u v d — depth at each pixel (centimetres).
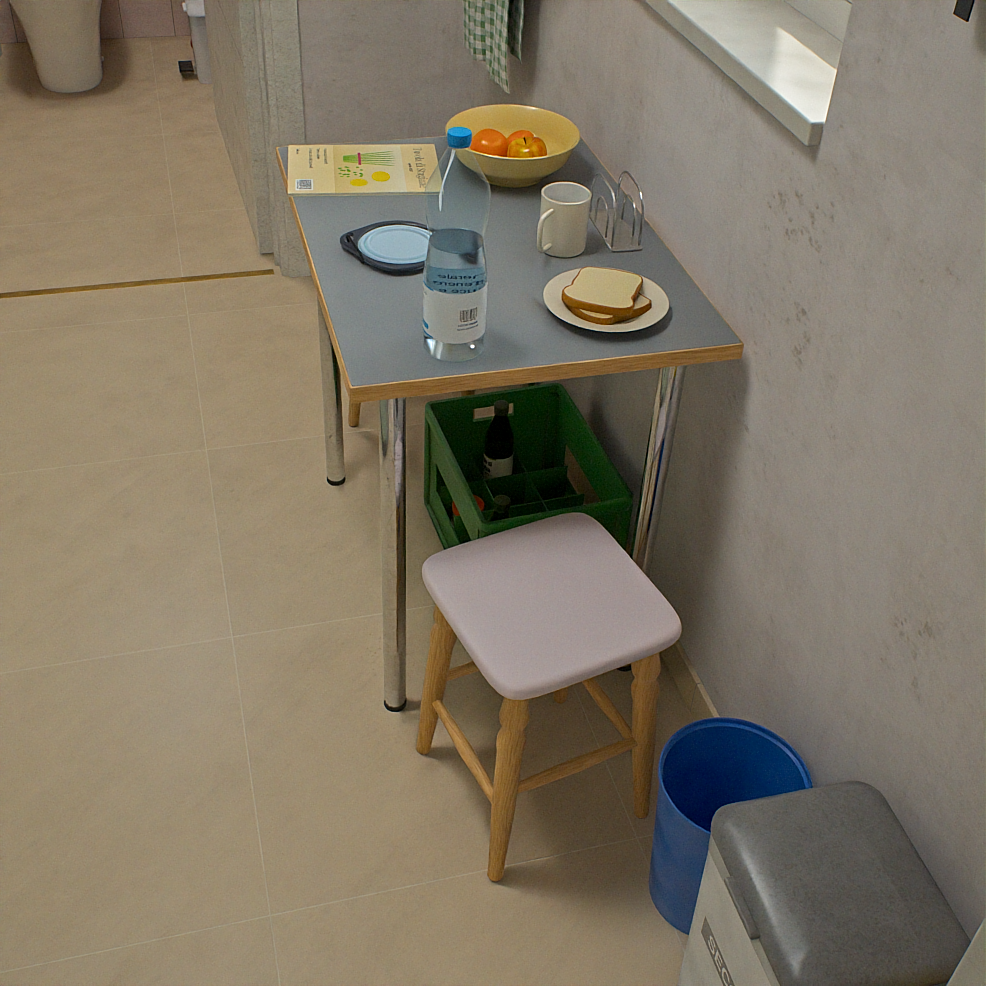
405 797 199.5
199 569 239.9
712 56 171.7
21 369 291.6
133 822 193.4
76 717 209.5
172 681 216.8
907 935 133.4
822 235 152.4
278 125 304.1
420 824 195.6
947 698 139.1
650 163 203.5
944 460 133.5
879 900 136.5
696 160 185.7
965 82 121.6
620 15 207.7
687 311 180.2
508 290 182.6
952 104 124.0
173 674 218.1
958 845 140.9
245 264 336.7
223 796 198.1
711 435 193.9
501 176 205.4
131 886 184.5
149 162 385.6
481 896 185.9
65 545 243.6
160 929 179.2
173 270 332.3
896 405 141.3
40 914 180.2
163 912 181.3
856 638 157.5
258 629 227.8
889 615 148.9
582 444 240.6
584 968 177.4
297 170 210.9
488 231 197.4
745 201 171.6
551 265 189.4
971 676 134.0
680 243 195.8
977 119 120.5
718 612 200.7
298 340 307.3
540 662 164.0
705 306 181.6
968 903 140.5
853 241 145.6
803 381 162.2
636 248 194.3
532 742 209.7
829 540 161.1
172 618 229.0
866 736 158.4
